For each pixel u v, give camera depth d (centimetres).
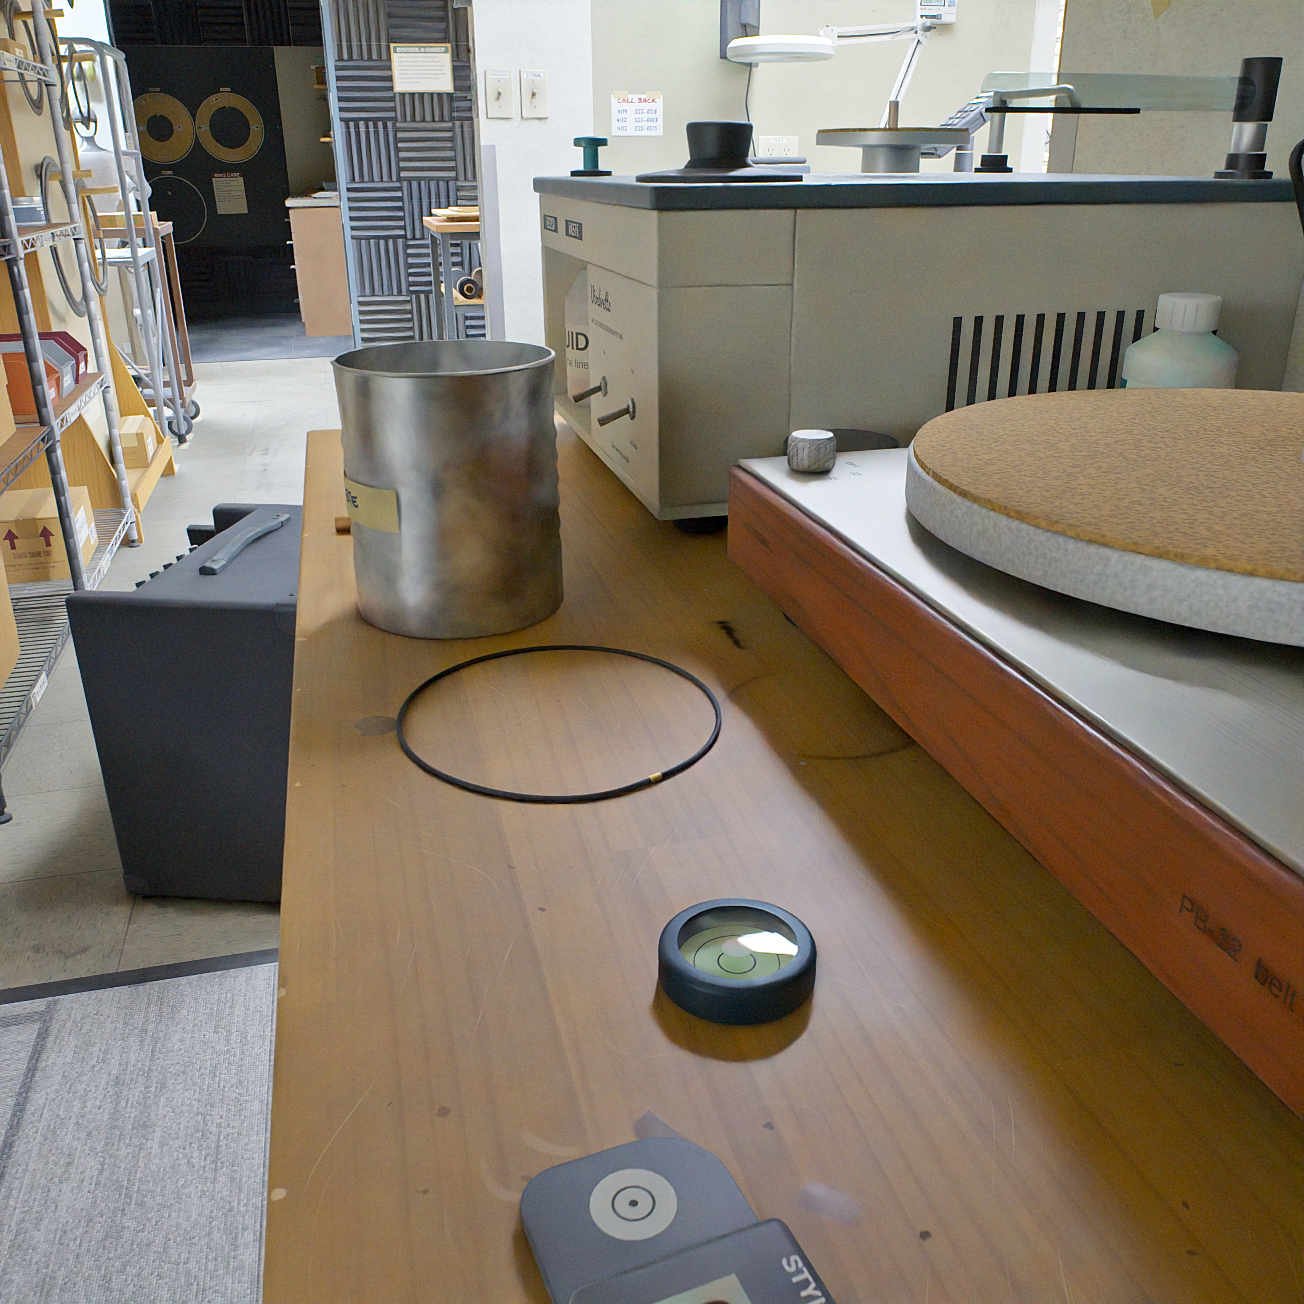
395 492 51.2
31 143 330.6
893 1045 28.9
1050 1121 26.6
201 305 872.3
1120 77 96.4
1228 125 85.4
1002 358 66.7
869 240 62.2
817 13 313.5
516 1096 27.4
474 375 49.2
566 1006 30.4
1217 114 86.4
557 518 55.9
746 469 53.9
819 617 46.0
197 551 181.4
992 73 331.3
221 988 163.5
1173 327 62.6
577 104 307.1
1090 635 34.5
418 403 49.3
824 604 45.3
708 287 61.0
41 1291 119.3
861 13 316.4
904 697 39.3
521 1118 26.8
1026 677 32.4
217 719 167.8
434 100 629.2
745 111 318.4
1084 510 37.3
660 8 303.4
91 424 371.4
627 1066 28.3
